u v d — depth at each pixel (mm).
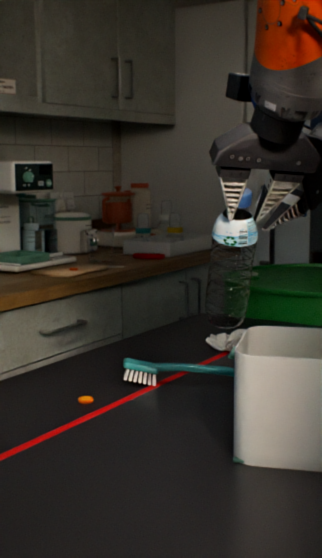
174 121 3037
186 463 1079
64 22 2418
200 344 1788
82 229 2672
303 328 1223
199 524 896
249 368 1049
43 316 2010
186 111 3074
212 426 1230
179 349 1741
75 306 2125
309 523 897
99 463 1080
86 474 1042
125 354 1698
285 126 887
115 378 1508
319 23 744
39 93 2370
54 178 2921
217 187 3046
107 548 841
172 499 963
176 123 3106
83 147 3059
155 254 2537
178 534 872
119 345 1782
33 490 992
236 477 1030
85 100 2540
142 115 2839
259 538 862
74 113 2496
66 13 2423
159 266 2452
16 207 2389
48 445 1151
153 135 3172
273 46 813
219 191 3044
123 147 3260
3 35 2402
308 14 756
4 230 2353
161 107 2947
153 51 2868
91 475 1039
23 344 1952
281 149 929
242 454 1075
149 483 1012
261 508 937
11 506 946
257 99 874
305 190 1120
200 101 3034
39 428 1225
